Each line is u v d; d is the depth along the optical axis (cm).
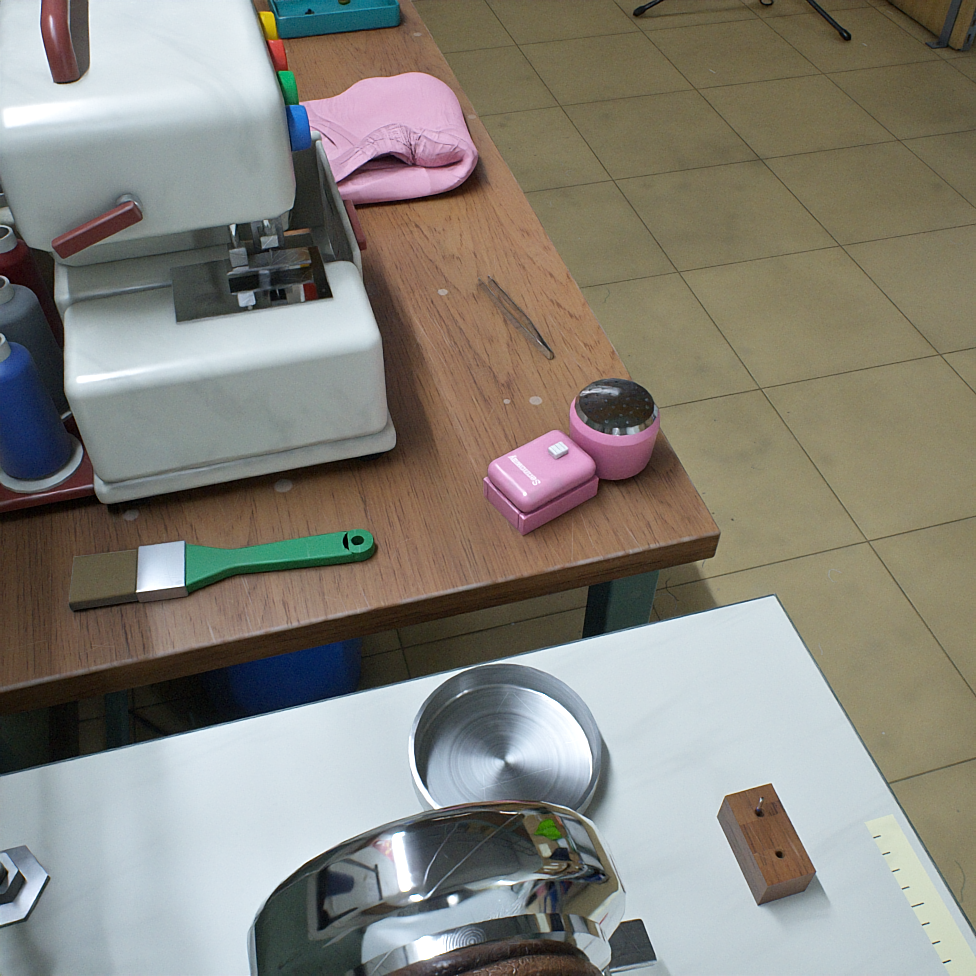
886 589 164.2
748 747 60.5
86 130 57.7
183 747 60.2
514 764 59.3
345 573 69.3
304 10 133.0
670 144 262.8
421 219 99.3
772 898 53.9
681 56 298.8
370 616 67.8
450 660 154.4
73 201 60.2
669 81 287.5
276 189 63.4
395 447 77.6
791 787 58.7
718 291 219.2
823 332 209.8
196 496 74.0
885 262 227.3
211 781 58.7
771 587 164.3
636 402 72.7
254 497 74.0
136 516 72.7
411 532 71.8
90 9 66.4
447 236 97.3
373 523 72.4
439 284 92.0
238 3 67.5
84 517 72.6
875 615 160.7
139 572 67.6
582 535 71.8
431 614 69.5
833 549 169.9
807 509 176.0
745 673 64.0
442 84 111.3
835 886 54.8
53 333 79.4
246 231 73.0
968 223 238.6
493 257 95.0
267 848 56.0
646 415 72.0
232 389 66.4
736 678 63.8
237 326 67.1
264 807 57.7
